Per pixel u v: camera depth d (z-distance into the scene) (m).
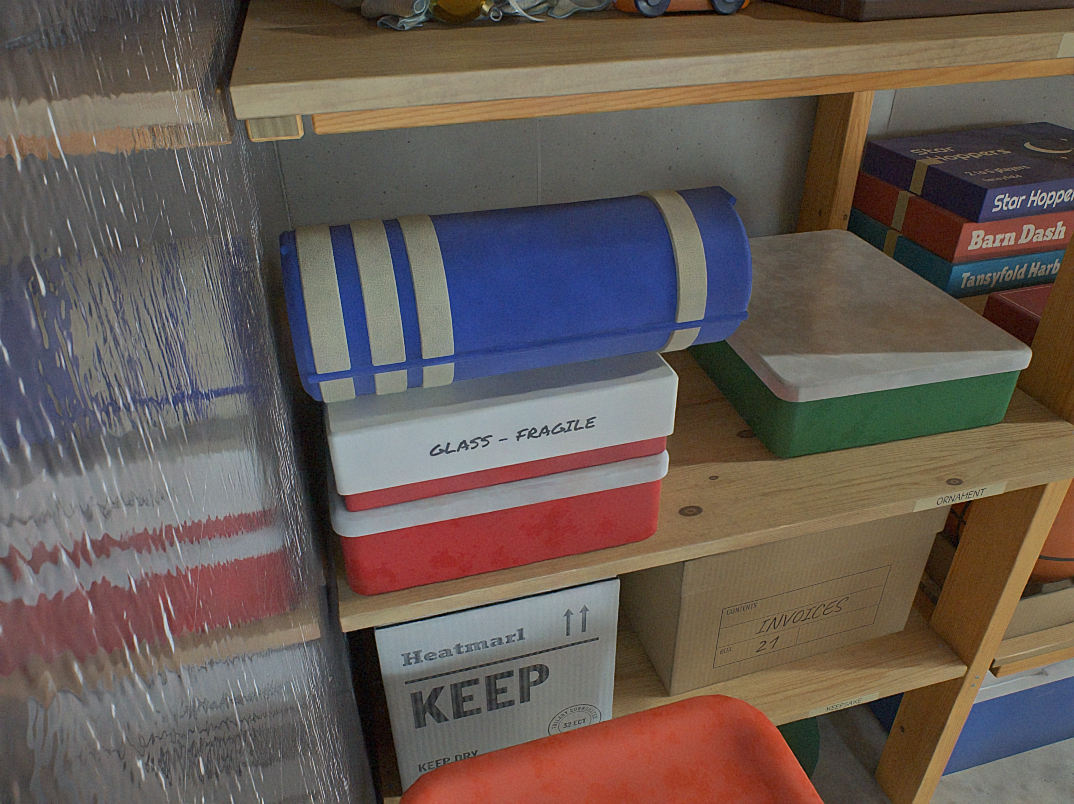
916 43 0.544
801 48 0.526
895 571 1.103
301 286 0.558
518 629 0.878
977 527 1.080
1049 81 1.381
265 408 0.465
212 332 0.322
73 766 0.126
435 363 0.594
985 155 1.220
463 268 0.582
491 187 1.216
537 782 0.736
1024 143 1.273
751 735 0.766
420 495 0.656
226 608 0.261
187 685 0.200
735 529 0.765
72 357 0.155
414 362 0.589
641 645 1.172
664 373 0.669
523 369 0.649
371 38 0.580
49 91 0.166
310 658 0.494
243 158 0.563
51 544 0.131
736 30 0.590
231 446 0.324
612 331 0.623
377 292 0.565
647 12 0.644
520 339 0.606
